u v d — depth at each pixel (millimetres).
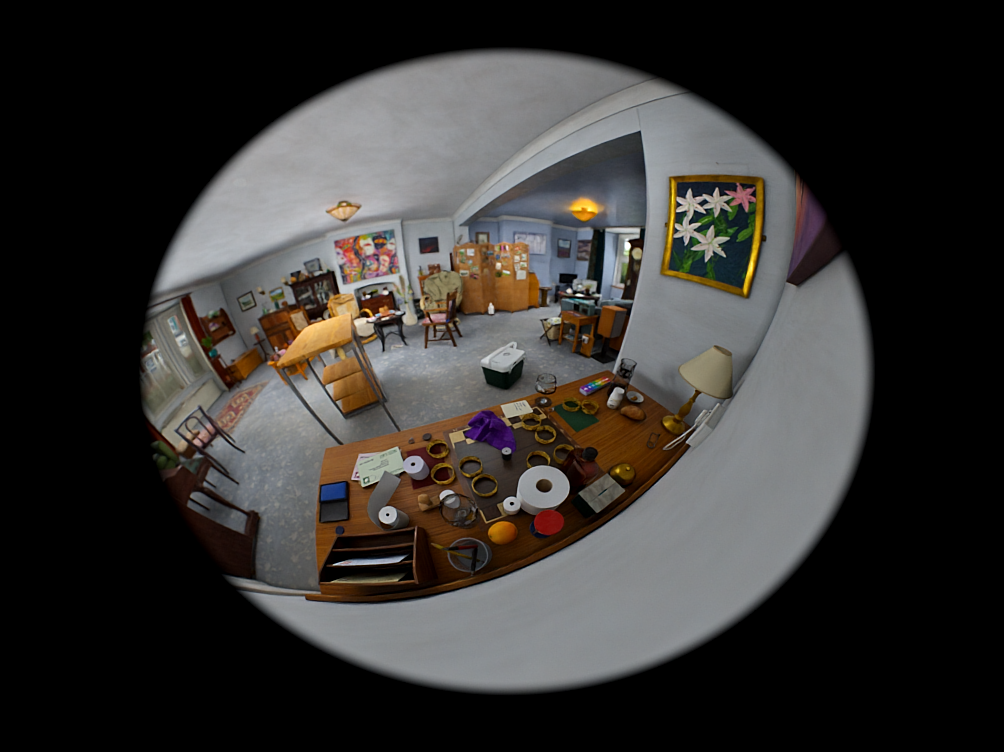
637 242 2871
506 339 3148
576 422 709
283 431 1318
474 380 2171
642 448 575
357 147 520
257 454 987
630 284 3684
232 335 2041
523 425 690
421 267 3855
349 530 323
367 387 1665
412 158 905
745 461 68
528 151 940
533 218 3748
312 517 719
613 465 534
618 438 627
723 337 556
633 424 677
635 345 1018
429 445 605
